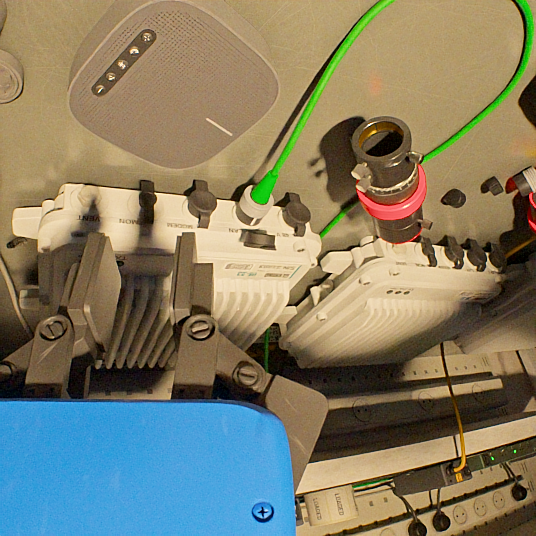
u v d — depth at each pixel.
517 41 0.323
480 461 0.763
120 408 0.118
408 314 0.569
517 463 1.082
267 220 0.419
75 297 0.148
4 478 0.100
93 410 0.117
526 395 1.320
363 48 0.310
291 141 0.338
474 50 0.326
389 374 1.062
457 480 0.715
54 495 0.098
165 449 0.110
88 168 0.359
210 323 0.151
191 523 0.098
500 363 1.344
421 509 0.904
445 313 0.598
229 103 0.294
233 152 0.378
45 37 0.254
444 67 0.337
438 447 0.714
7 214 0.384
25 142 0.321
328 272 0.608
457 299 0.602
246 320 0.470
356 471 0.632
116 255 0.357
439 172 0.458
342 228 0.517
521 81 0.362
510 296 0.707
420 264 0.533
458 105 0.377
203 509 0.100
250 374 0.141
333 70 0.306
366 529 0.833
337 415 0.890
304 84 0.330
